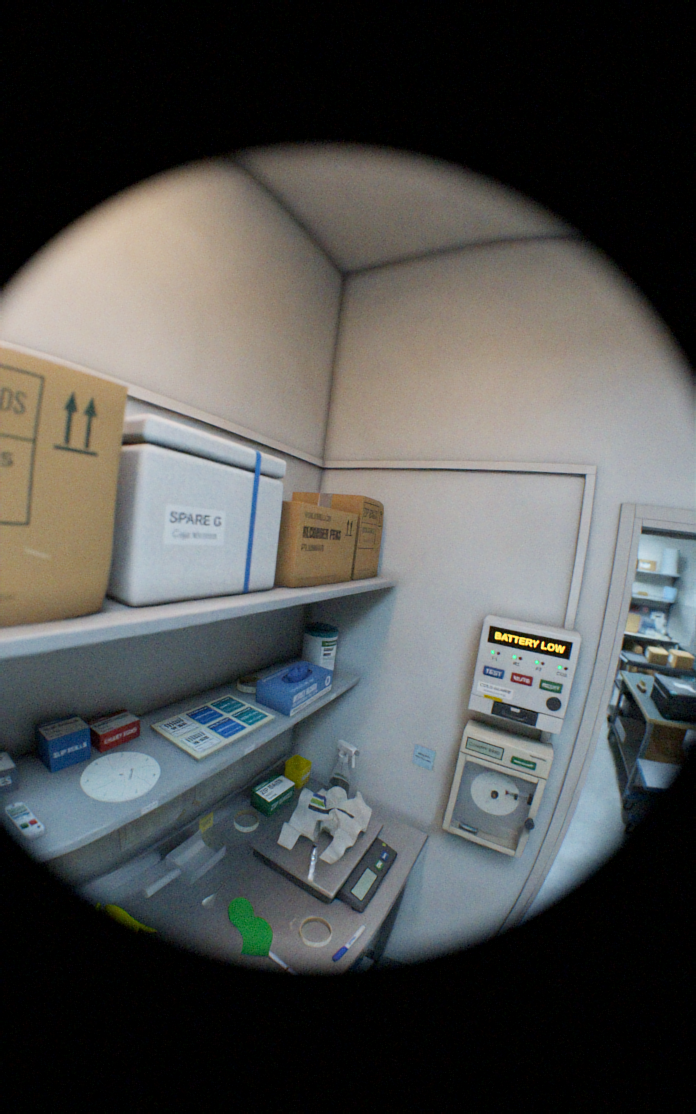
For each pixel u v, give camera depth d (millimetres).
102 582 451
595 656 963
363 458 1355
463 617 1166
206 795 1134
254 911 838
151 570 523
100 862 813
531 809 955
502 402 1094
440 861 1190
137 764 700
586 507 964
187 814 1071
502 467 1085
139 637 873
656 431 870
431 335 1209
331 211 1053
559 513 1016
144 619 469
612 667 928
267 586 761
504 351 1084
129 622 450
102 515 438
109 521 447
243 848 1054
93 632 410
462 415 1161
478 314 1121
